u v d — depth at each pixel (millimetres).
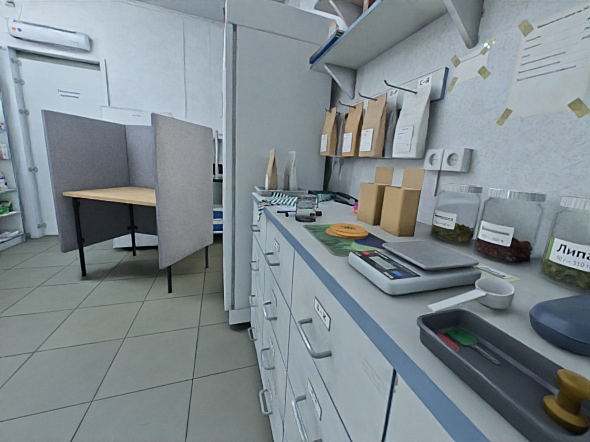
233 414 1038
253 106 1326
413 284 347
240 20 1222
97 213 2155
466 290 380
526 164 577
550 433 151
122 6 2706
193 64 3040
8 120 2591
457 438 188
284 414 748
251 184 1410
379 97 948
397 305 325
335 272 412
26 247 2581
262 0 1236
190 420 1003
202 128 2026
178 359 1298
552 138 532
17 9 2447
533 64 563
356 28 895
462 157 690
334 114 1203
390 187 689
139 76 2885
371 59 1142
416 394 226
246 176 1391
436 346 234
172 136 1710
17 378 1134
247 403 1089
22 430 930
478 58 681
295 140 1443
